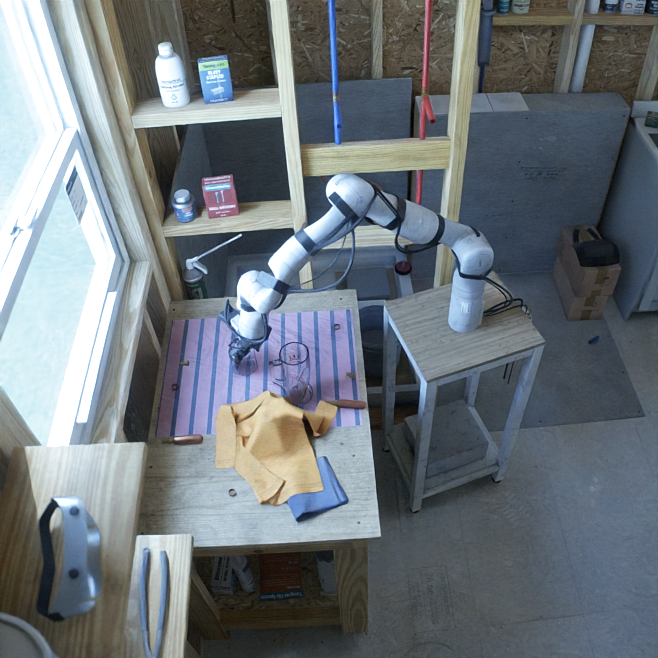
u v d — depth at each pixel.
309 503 1.585
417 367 1.903
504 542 2.375
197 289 2.110
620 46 2.688
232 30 2.570
